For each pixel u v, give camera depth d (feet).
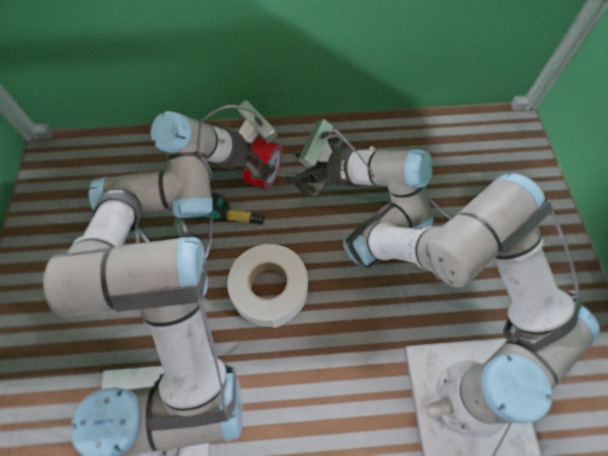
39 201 3.209
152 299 1.592
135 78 3.098
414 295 2.881
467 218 1.818
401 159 2.342
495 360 2.008
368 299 2.868
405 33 2.929
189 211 2.172
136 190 2.159
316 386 2.618
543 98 3.494
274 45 2.933
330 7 2.705
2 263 2.981
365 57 3.090
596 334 2.131
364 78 3.274
